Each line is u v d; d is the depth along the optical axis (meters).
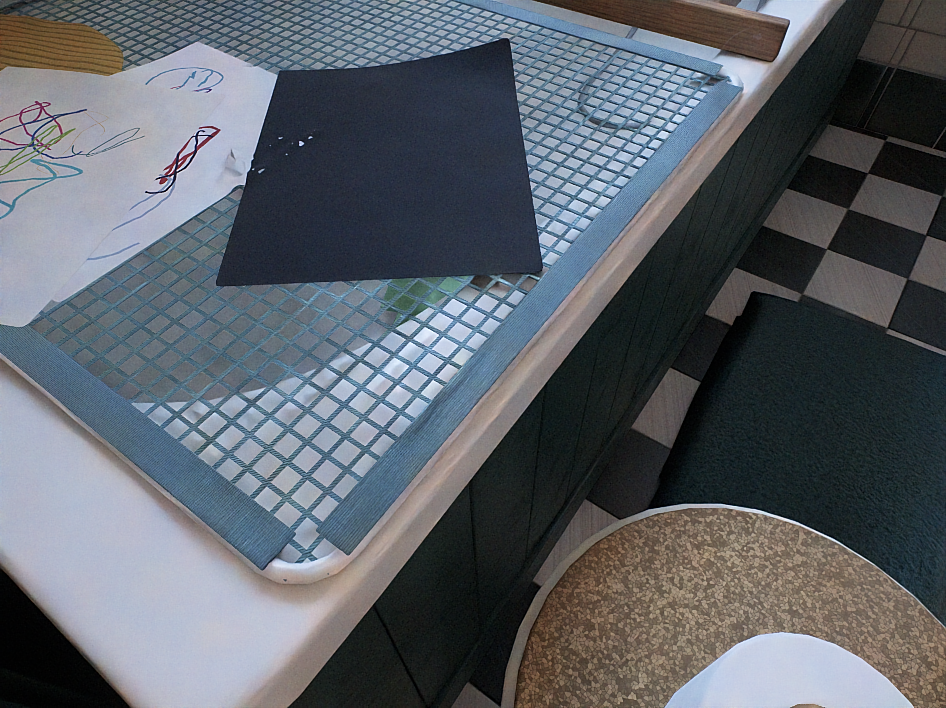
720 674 0.290
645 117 1.302
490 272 0.403
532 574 0.828
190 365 0.887
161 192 0.463
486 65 0.553
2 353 0.368
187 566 0.297
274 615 0.282
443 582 0.486
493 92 0.540
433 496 0.324
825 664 0.291
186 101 0.541
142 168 0.481
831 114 1.460
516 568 0.746
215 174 0.474
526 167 0.471
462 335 0.381
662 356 0.976
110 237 0.433
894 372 1.042
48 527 0.311
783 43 0.597
